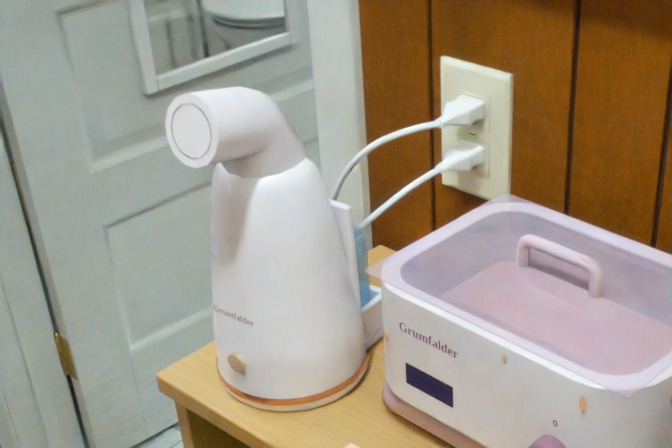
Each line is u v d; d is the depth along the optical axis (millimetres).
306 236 779
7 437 2063
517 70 857
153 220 2029
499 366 704
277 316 801
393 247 1058
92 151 1887
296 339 812
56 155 1831
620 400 656
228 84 2018
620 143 823
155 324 2135
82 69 1808
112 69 1842
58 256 1914
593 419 669
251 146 735
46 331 2009
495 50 862
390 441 815
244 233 773
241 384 846
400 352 774
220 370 870
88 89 1830
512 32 843
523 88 861
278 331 807
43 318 1993
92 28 1787
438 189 978
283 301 795
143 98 1906
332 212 800
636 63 782
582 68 815
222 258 796
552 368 671
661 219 829
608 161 838
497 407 725
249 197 760
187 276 2137
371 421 835
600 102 818
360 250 1076
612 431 670
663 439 691
